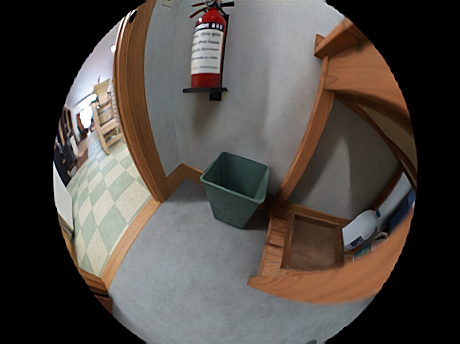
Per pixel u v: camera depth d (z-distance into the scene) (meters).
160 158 0.559
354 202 0.409
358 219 0.294
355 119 0.227
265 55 0.252
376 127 0.148
